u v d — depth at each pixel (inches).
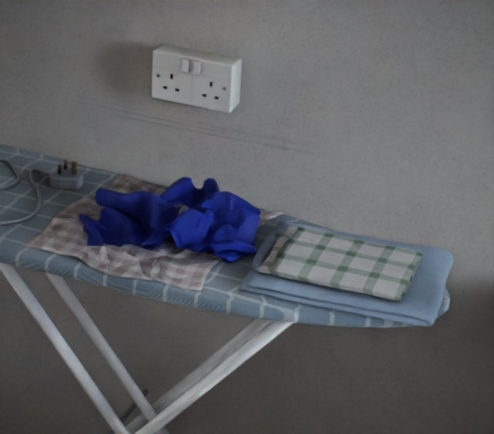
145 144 95.66
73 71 95.42
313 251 83.47
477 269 89.96
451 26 83.83
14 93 98.06
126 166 97.02
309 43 87.84
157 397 104.64
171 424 105.22
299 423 100.59
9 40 96.36
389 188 89.94
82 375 91.99
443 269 83.67
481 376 93.17
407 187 89.42
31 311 91.19
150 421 90.01
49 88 96.75
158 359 103.09
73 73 95.49
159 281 81.48
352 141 89.55
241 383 101.08
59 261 83.26
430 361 94.20
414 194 89.44
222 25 89.64
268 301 80.24
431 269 83.57
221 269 83.35
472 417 94.78
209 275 82.61
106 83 94.81
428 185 88.80
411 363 94.84
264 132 91.73
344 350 96.48
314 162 91.24
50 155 99.10
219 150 93.61
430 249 85.91
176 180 95.92
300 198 92.77
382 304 79.44
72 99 96.41
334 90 88.54
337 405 98.64
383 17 85.24
